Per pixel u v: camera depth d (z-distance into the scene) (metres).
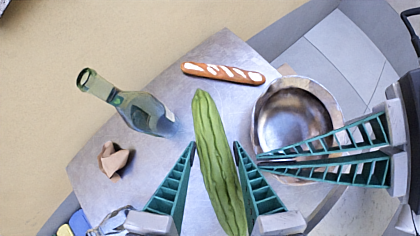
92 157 0.399
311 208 0.310
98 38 0.241
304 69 1.308
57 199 0.507
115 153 0.349
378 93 1.158
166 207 0.083
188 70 0.413
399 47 0.953
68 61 0.221
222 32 0.465
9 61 0.107
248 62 0.428
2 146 0.151
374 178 0.060
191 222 0.333
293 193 0.328
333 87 1.235
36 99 0.202
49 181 0.386
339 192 0.433
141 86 0.460
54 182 0.417
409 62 0.892
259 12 0.555
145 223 0.060
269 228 0.057
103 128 0.419
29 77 0.163
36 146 0.262
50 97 0.232
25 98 0.175
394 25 0.862
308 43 1.381
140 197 0.359
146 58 0.385
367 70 1.240
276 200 0.079
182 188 0.098
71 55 0.218
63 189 0.502
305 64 1.320
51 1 0.118
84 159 0.399
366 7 1.099
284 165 0.103
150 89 0.435
